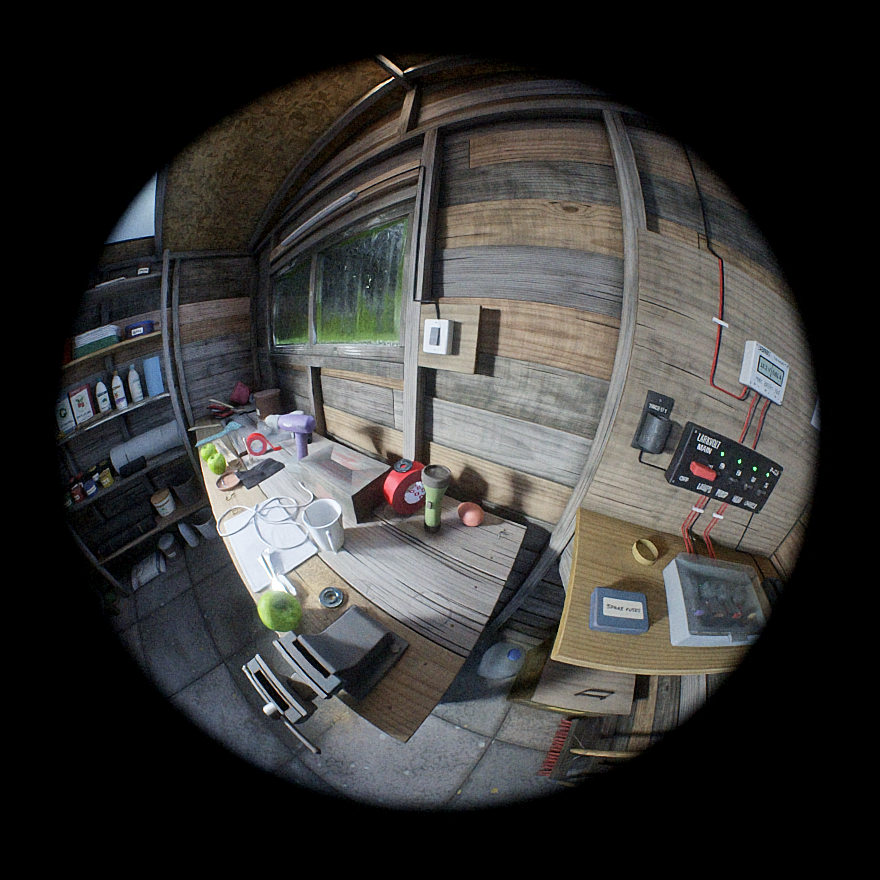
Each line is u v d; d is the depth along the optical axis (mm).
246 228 685
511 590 727
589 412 425
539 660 539
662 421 253
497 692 532
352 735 286
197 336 859
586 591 250
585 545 339
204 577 736
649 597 201
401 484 514
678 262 168
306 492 598
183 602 503
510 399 518
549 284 376
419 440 675
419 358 552
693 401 240
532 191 288
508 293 431
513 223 349
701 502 256
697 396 232
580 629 193
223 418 1037
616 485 380
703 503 253
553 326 406
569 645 175
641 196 145
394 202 409
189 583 635
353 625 237
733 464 178
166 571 587
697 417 241
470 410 577
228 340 1084
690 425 242
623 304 296
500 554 464
